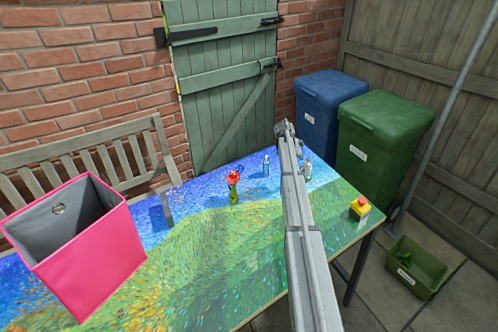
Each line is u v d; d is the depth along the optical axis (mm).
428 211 1968
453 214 1814
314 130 2016
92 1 1226
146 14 1365
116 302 855
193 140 1893
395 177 1687
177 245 1021
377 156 1512
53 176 1403
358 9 2046
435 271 1642
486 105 1492
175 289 882
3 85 1199
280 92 2165
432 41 1638
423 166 1585
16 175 1379
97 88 1393
